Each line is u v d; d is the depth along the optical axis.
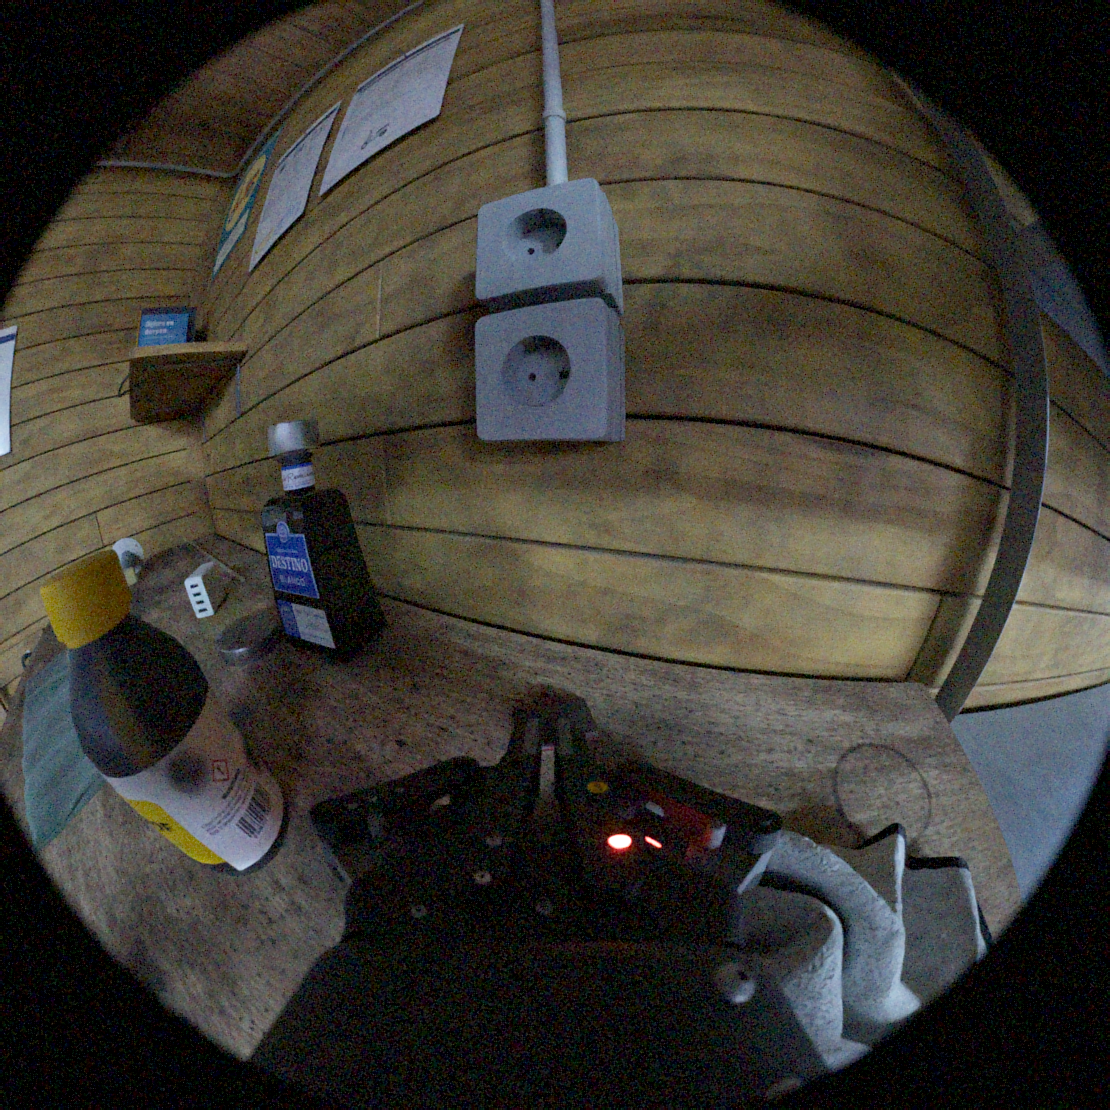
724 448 0.180
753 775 0.120
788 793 0.104
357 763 0.133
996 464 0.079
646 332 0.172
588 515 0.229
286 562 0.190
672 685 0.194
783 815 0.094
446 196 0.173
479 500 0.259
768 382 0.154
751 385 0.159
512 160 0.144
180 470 0.522
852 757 0.108
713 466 0.186
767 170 0.087
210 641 0.206
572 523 0.236
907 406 0.113
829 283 0.110
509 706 0.184
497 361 0.157
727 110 0.067
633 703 0.183
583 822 0.061
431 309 0.217
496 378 0.161
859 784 0.091
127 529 0.382
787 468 0.167
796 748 0.128
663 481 0.202
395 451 0.278
